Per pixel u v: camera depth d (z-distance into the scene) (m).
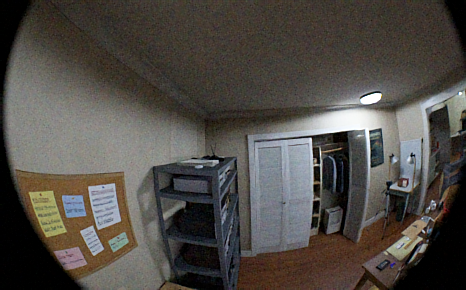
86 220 0.233
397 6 0.243
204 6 0.459
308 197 1.819
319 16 0.485
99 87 0.466
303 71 0.995
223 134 2.127
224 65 0.909
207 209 0.999
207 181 0.855
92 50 0.392
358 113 1.988
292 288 0.715
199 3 0.441
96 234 0.243
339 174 2.078
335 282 0.540
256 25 0.578
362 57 0.726
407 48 0.462
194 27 0.566
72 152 0.289
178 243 0.875
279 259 1.406
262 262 1.393
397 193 1.201
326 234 1.735
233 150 2.060
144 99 0.835
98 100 0.462
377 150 1.773
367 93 1.429
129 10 0.384
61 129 0.249
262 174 2.001
